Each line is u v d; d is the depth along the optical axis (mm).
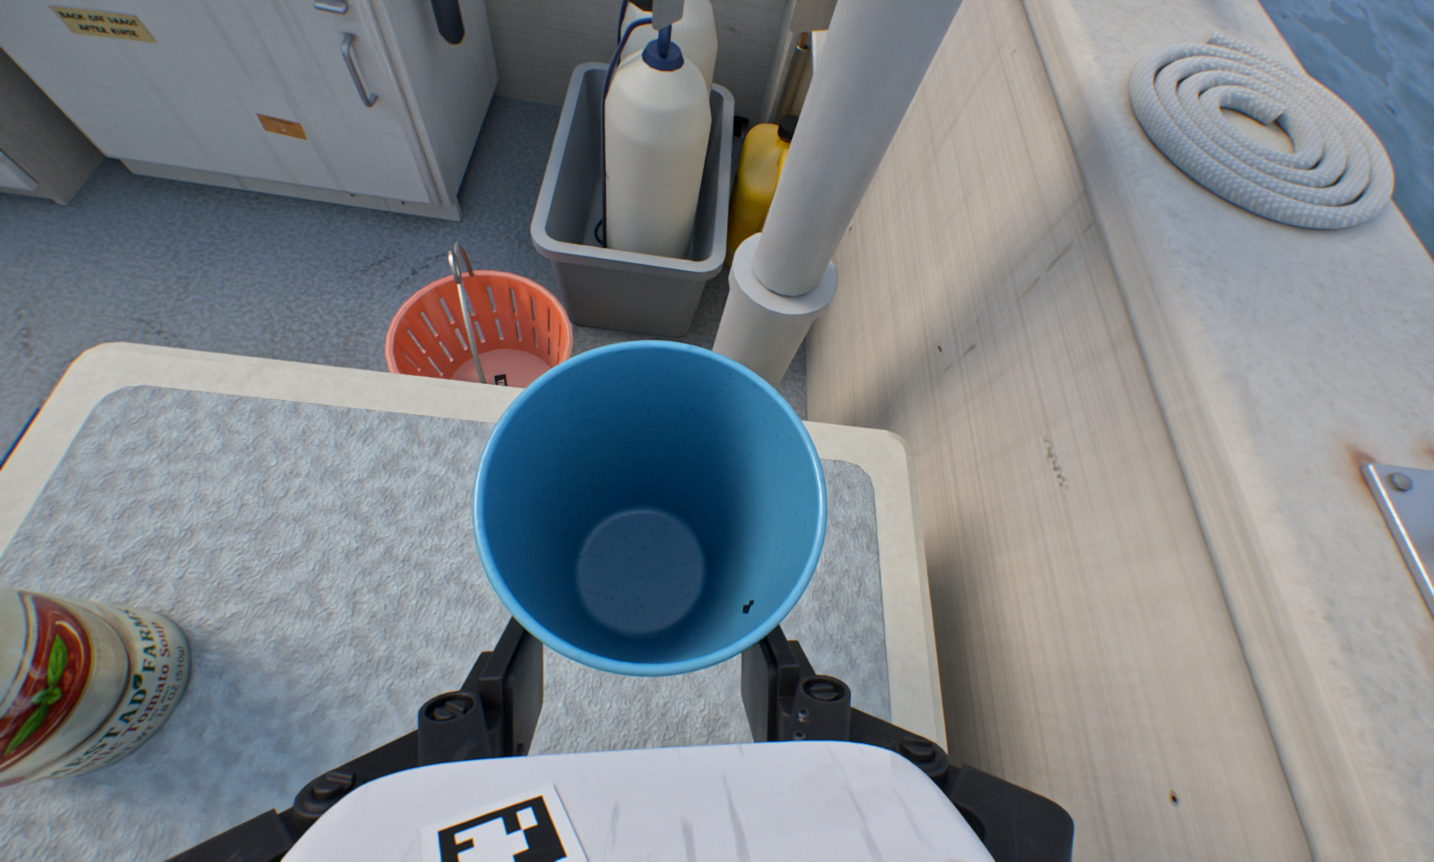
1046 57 472
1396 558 267
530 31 1279
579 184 1170
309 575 335
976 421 562
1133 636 362
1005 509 501
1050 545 443
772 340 647
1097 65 425
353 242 1168
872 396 830
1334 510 274
